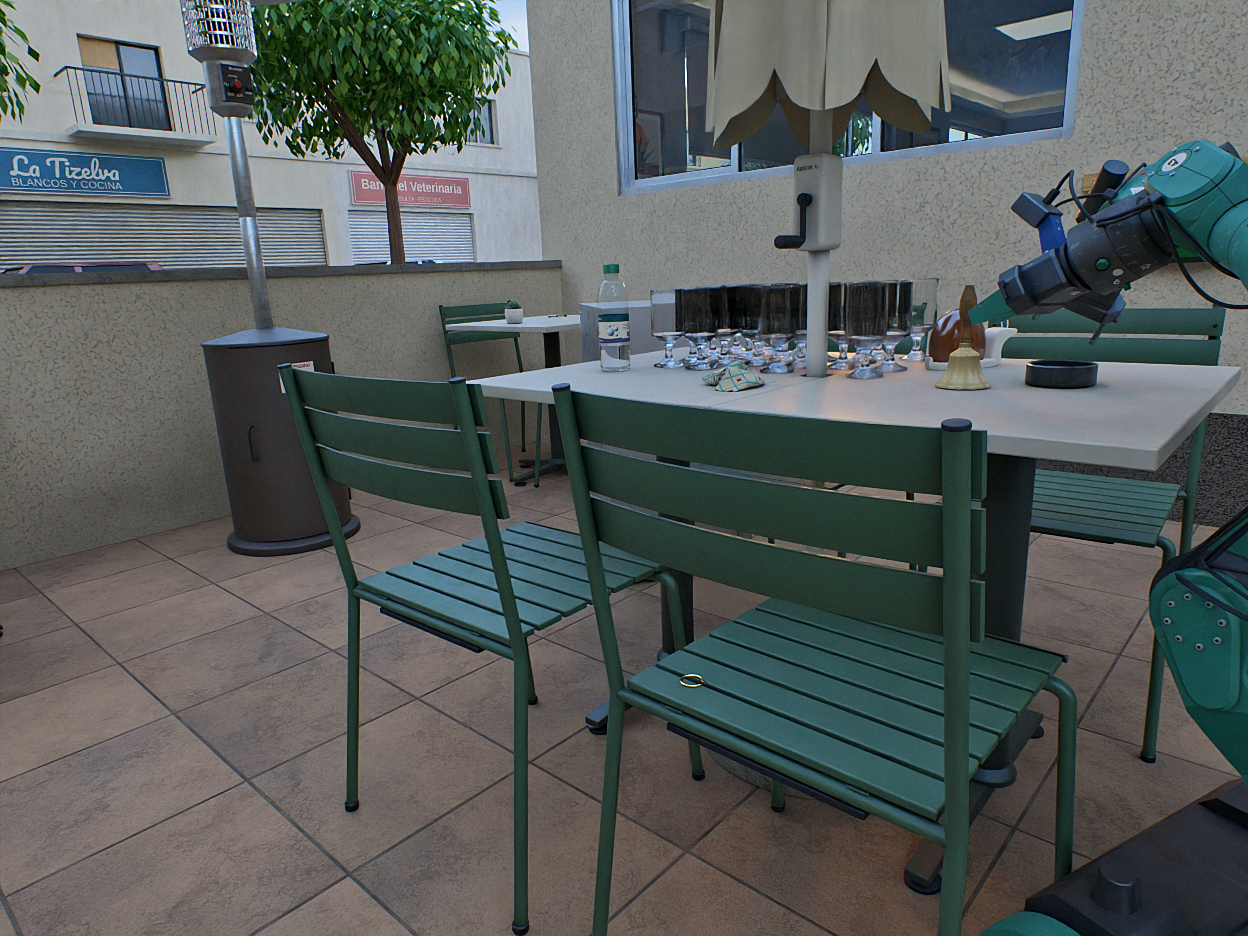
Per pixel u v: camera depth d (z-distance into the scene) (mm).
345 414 3794
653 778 1534
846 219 3441
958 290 3190
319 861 1353
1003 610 1309
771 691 968
